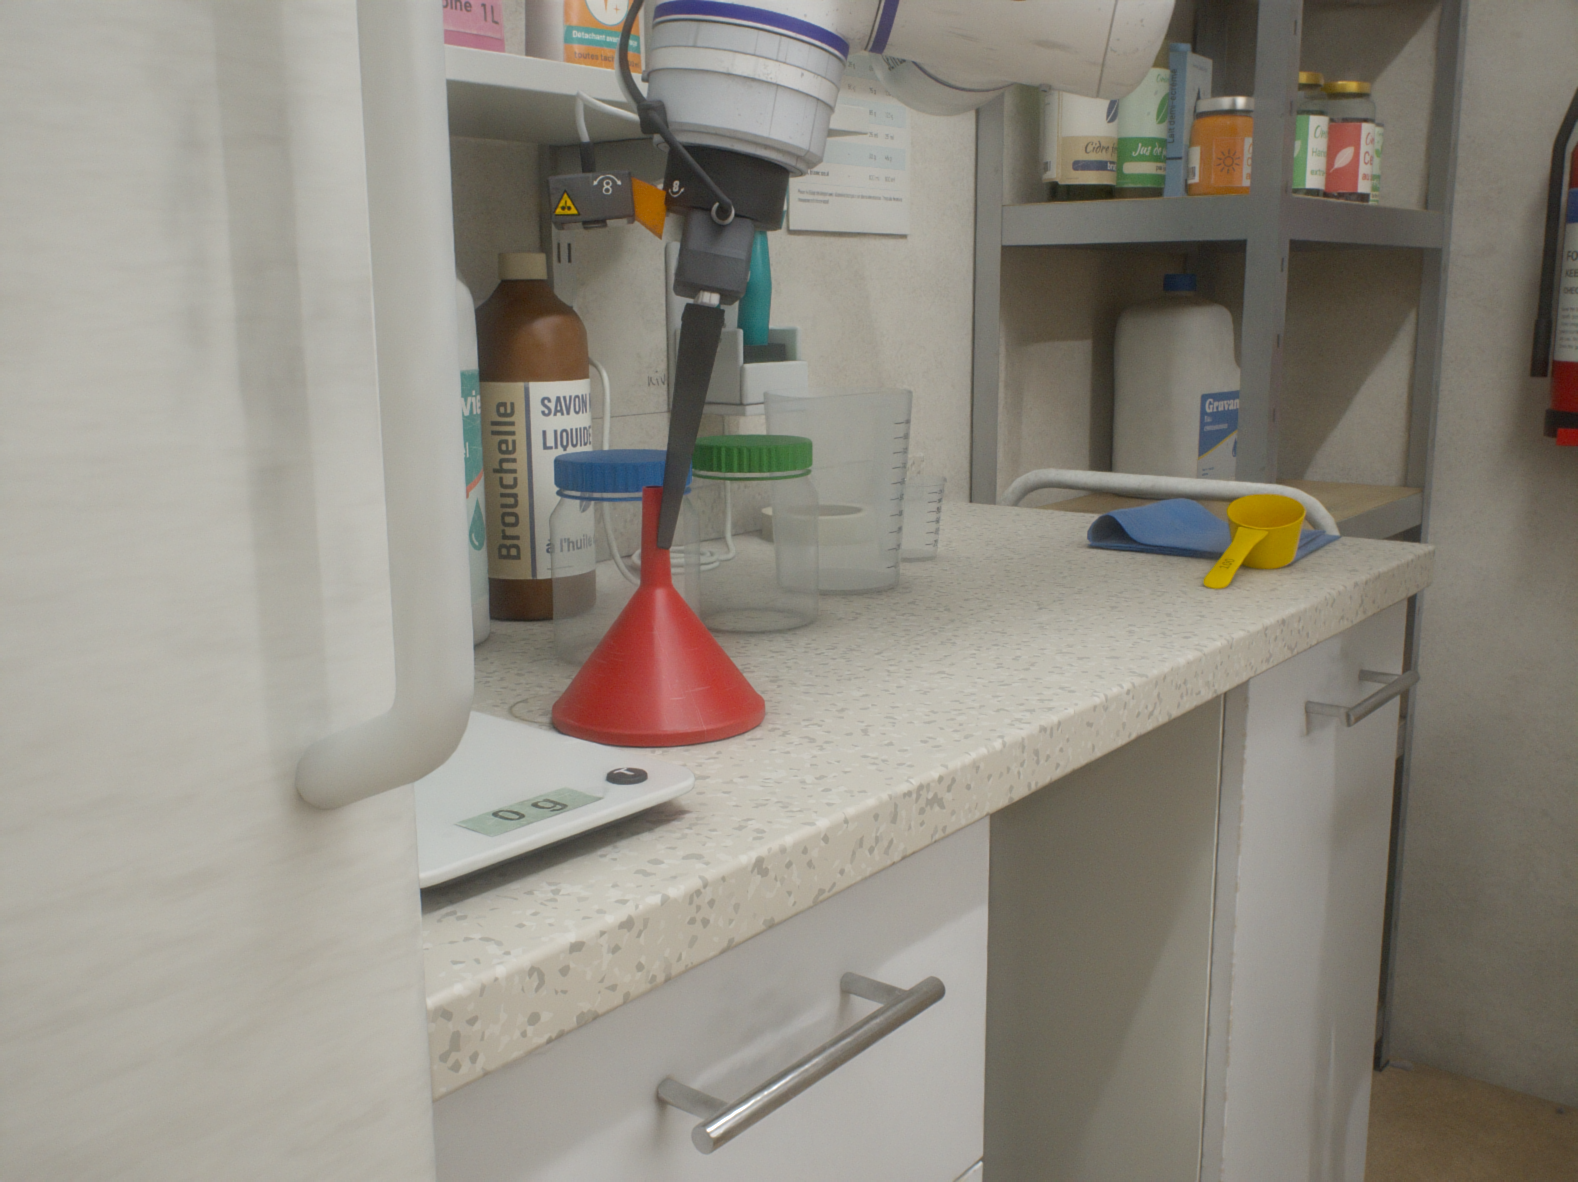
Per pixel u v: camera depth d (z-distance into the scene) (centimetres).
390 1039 43.9
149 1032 37.8
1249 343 157.6
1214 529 142.6
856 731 80.6
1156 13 74.6
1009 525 150.6
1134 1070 121.9
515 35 119.9
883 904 75.4
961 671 93.1
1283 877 121.8
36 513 34.1
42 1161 36.0
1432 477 209.5
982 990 84.4
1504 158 197.7
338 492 40.3
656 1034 62.8
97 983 36.6
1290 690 118.0
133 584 36.1
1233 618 107.5
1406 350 208.9
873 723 82.0
